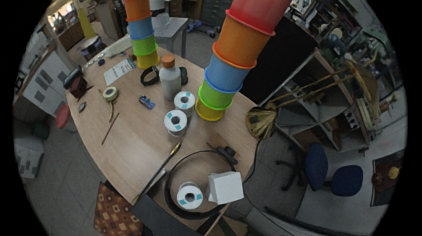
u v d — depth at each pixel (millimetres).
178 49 1543
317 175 689
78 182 572
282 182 1062
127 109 302
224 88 214
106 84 315
